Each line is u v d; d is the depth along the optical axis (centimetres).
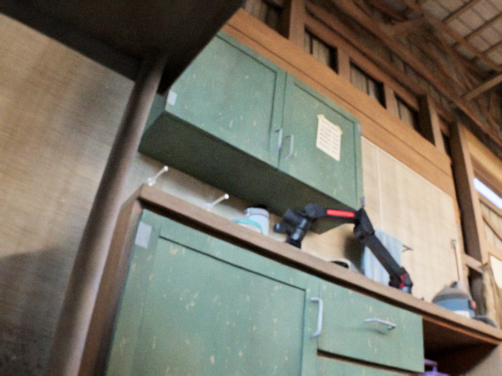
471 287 367.5
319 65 310.6
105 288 104.9
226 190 207.7
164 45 73.2
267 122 198.1
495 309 316.5
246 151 181.8
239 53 206.0
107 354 92.1
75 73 183.2
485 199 481.6
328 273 141.4
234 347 110.9
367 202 277.4
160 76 71.9
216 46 197.9
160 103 173.8
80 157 170.1
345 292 144.0
